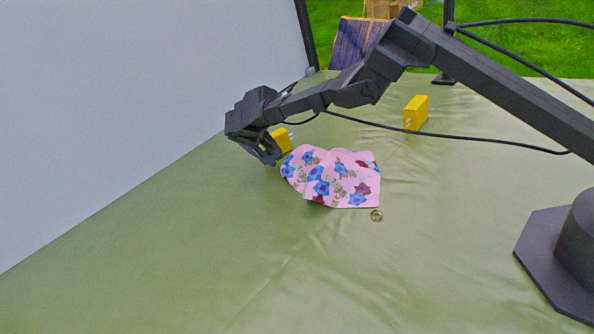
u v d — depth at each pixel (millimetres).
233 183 757
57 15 671
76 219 802
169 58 855
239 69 1017
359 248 501
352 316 416
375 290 437
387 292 429
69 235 776
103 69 755
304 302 452
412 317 394
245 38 1002
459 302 393
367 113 849
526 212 469
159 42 827
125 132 828
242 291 498
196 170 862
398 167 634
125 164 850
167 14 822
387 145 705
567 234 365
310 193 581
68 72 710
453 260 440
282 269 510
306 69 1211
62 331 536
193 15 869
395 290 429
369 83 340
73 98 730
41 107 693
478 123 676
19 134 680
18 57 646
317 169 588
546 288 369
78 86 730
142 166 883
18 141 682
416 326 384
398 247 482
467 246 451
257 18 1013
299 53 1179
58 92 707
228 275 532
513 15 3140
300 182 669
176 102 902
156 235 677
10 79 646
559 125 296
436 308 395
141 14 780
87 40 719
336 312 427
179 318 490
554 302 355
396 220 526
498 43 2669
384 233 511
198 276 549
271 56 1092
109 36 746
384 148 699
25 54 652
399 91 901
